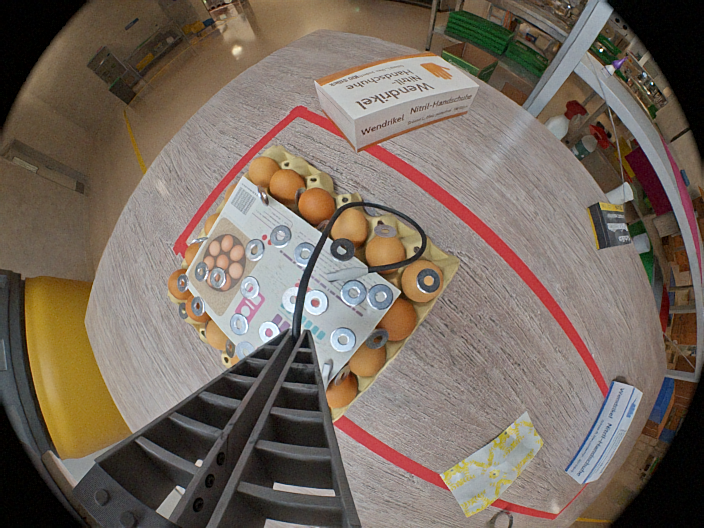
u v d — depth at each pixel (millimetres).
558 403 183
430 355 229
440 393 219
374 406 225
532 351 209
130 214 331
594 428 137
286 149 294
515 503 144
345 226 196
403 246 203
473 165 259
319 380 69
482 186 253
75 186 1506
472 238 244
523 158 252
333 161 281
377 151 276
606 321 187
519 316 221
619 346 167
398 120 241
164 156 343
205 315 214
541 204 238
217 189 298
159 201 318
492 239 241
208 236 207
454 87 208
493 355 218
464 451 197
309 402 65
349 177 274
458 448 199
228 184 296
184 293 217
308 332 112
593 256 211
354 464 212
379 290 179
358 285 181
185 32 2371
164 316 276
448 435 206
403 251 198
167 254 293
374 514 187
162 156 345
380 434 217
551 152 248
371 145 274
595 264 208
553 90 200
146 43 1794
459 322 231
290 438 53
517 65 863
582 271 212
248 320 188
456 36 964
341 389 176
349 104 215
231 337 188
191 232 291
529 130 259
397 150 274
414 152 271
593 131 720
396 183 266
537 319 216
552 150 248
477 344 223
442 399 217
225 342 201
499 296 229
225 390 63
